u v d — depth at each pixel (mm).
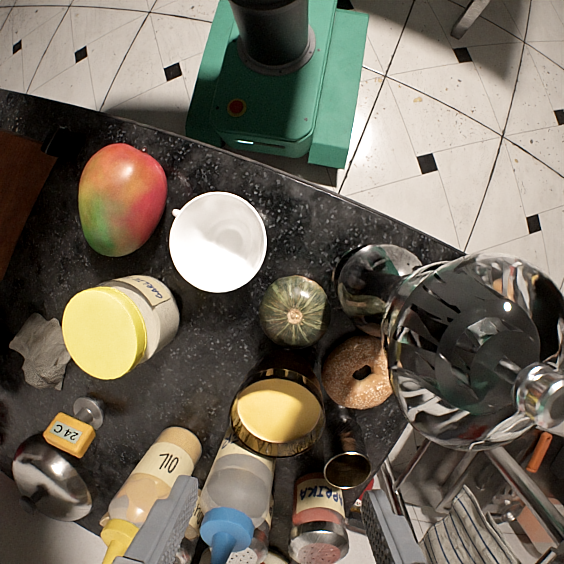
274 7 462
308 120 702
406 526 119
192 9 910
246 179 349
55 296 387
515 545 714
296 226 350
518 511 780
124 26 934
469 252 934
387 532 116
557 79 820
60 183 368
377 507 136
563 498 767
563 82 818
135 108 969
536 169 877
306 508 316
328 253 351
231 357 373
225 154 347
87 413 389
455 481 741
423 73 878
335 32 765
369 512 139
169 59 940
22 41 969
